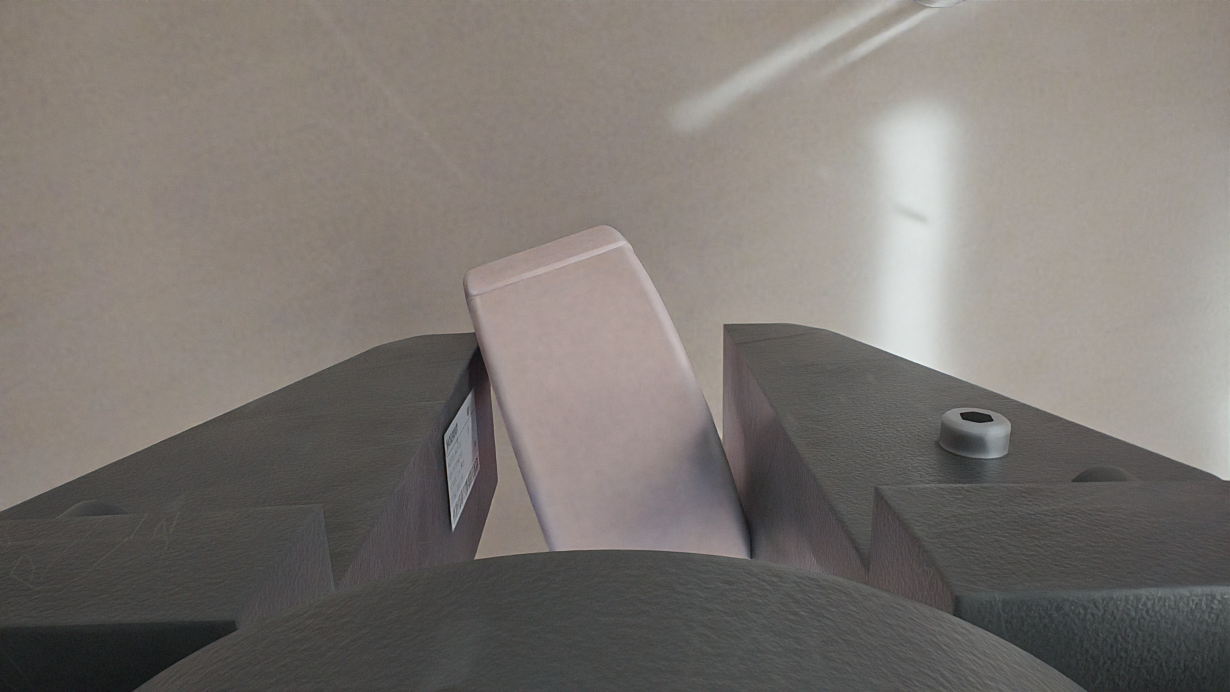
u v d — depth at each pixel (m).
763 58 0.228
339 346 0.219
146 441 0.214
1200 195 0.261
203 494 0.070
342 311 0.218
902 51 0.236
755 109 0.230
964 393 0.090
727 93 0.228
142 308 0.209
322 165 0.212
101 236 0.205
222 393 0.216
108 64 0.200
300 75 0.208
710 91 0.227
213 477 0.074
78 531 0.050
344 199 0.214
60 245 0.204
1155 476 0.068
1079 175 0.252
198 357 0.213
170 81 0.203
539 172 0.222
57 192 0.202
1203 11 0.251
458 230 0.220
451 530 0.093
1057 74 0.245
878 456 0.073
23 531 0.051
